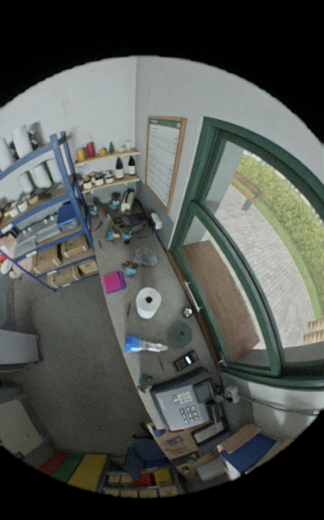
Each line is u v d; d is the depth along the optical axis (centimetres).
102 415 116.5
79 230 114.8
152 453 60.5
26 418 64.8
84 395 128.9
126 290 100.8
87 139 69.2
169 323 91.6
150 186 97.5
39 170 62.7
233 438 25.5
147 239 121.2
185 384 60.6
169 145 50.7
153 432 60.0
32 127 30.2
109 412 120.1
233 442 21.8
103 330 171.9
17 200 71.4
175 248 103.8
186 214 73.0
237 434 27.2
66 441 74.7
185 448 50.3
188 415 49.8
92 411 117.9
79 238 151.7
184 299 99.1
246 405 42.2
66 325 170.8
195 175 49.7
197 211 62.4
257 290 44.8
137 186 130.1
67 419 103.0
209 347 83.3
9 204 73.9
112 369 150.1
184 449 49.6
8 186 64.1
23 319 166.2
